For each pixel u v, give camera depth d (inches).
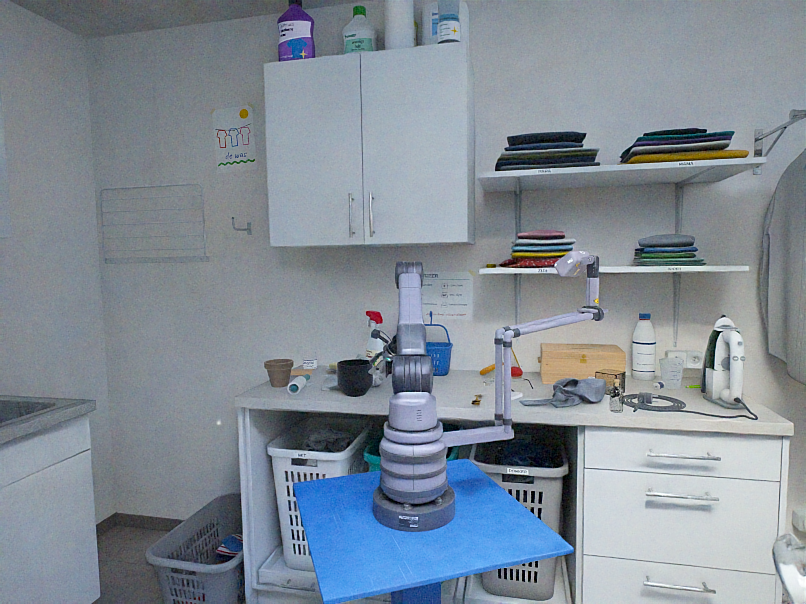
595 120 82.33
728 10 76.95
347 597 37.92
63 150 97.11
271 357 98.68
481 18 84.90
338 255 93.92
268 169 81.59
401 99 75.96
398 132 76.47
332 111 78.46
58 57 95.99
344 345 95.14
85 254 102.12
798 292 67.75
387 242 78.27
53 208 95.07
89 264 103.08
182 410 104.12
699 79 78.57
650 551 64.08
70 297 98.74
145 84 99.77
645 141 68.42
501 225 86.99
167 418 105.08
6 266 86.40
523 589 72.30
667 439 62.53
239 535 97.66
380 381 78.26
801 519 78.78
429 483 47.48
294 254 95.83
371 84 76.77
